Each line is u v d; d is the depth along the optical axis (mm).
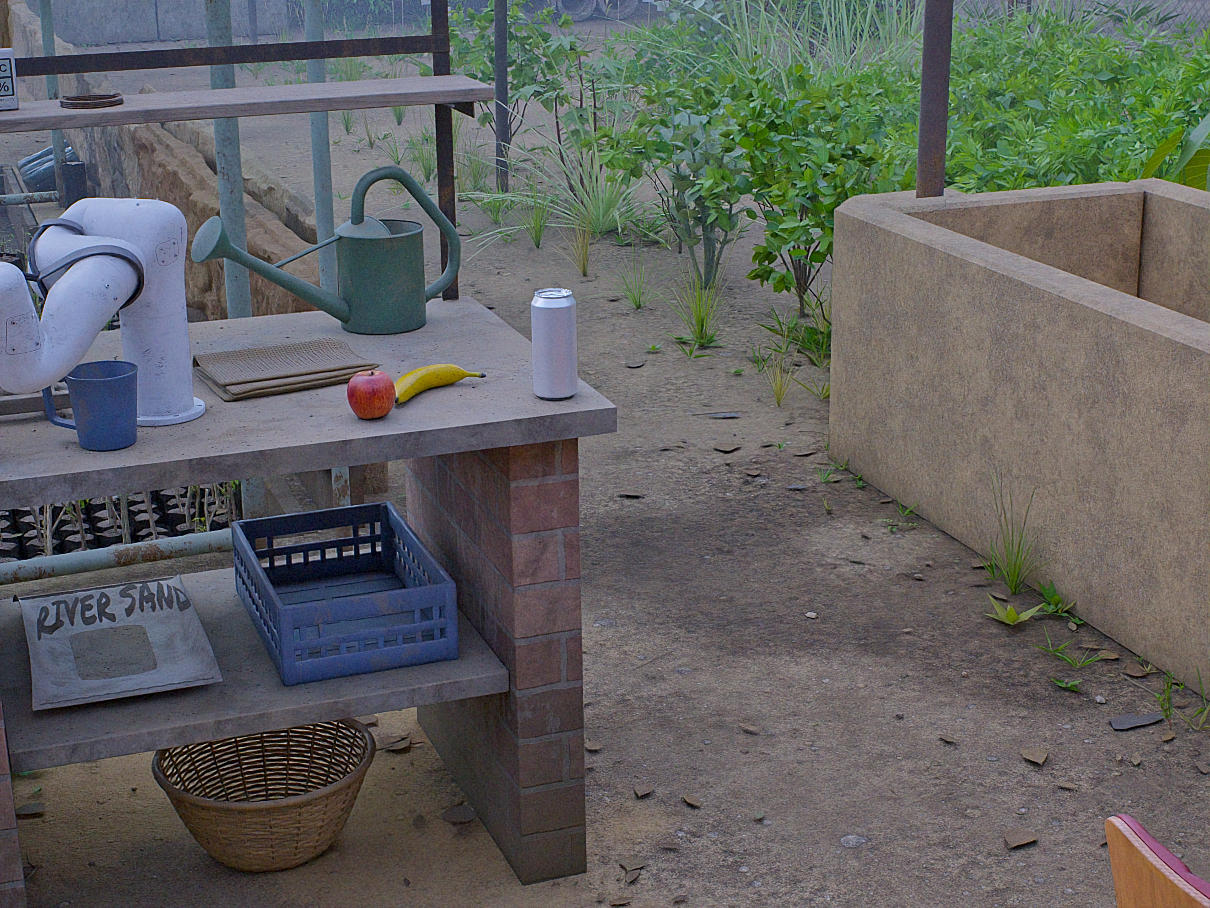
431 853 3161
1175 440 3661
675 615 4117
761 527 4621
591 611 4141
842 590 4232
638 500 4823
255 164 6051
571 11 16949
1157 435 3714
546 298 2782
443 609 2990
